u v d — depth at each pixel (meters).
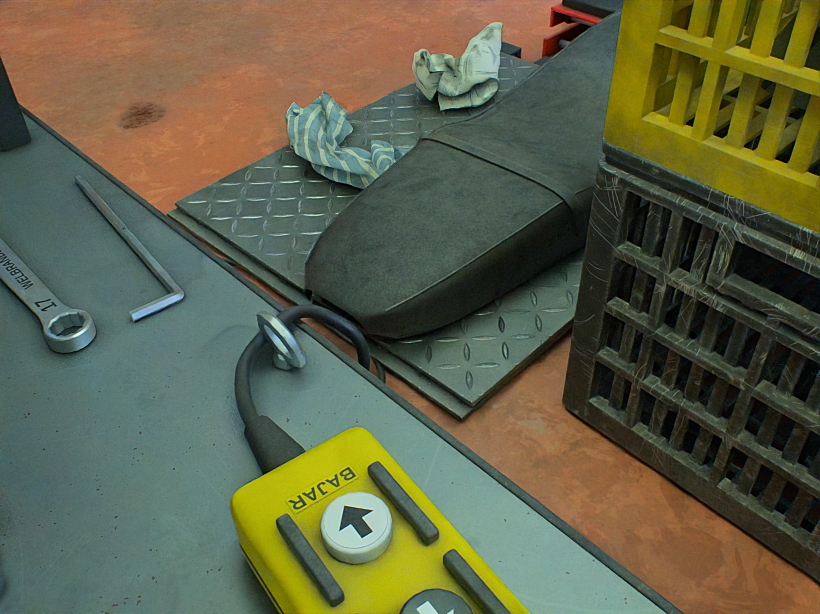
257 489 0.319
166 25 1.569
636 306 0.652
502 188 0.880
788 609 0.623
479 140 0.957
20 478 0.383
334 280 0.814
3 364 0.443
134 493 0.374
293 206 1.026
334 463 0.327
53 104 1.320
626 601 0.327
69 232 0.538
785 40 0.526
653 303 0.625
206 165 1.158
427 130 1.159
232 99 1.317
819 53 0.526
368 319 0.789
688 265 0.814
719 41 0.485
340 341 0.868
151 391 0.424
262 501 0.314
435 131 0.991
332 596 0.276
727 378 0.603
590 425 0.769
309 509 0.311
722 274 0.562
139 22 1.585
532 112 1.063
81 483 0.380
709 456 0.720
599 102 1.056
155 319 0.468
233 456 0.390
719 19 0.479
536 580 0.335
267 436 0.358
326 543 0.293
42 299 0.472
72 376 0.434
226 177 1.085
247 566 0.344
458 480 0.375
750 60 0.476
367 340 0.849
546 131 1.023
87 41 1.518
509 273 0.850
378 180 0.923
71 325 0.464
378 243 0.833
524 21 1.537
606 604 0.327
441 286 0.797
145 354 0.446
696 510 0.694
